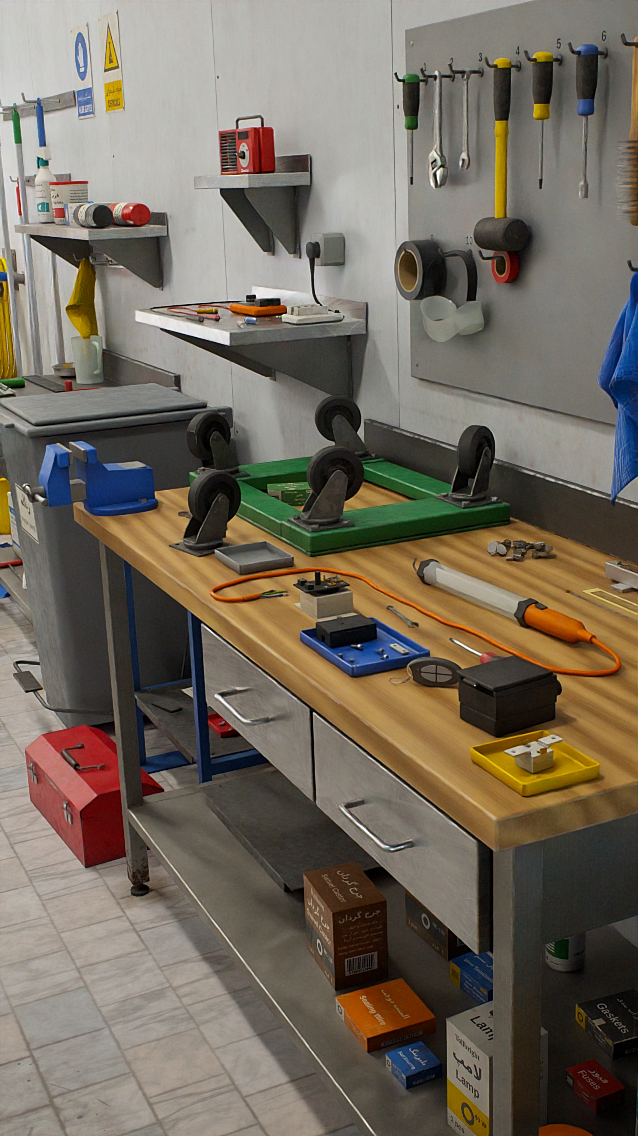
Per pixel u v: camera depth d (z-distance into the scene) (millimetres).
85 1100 2328
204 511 2360
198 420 2707
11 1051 2467
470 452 2444
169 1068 2403
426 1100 1967
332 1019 2163
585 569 2179
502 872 1443
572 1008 2168
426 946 2356
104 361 4834
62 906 2955
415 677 1711
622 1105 1941
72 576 3652
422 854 1592
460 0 2441
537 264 2323
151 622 3796
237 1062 2412
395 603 2044
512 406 2491
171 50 3808
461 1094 1868
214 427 2739
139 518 2616
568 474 2361
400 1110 1948
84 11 4489
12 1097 2342
